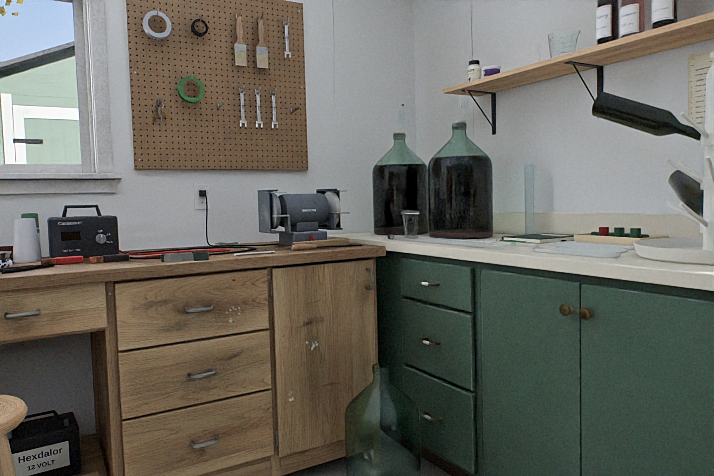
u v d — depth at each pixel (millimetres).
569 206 2197
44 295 1604
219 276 1868
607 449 1429
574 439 1517
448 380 1975
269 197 2228
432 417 2068
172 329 1794
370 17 2863
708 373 1202
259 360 1954
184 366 1819
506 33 2434
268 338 1968
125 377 1726
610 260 1439
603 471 1443
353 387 2160
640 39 1689
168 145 2345
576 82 2139
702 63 1737
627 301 1358
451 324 1944
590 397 1465
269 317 1990
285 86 2609
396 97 2965
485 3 2534
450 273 1933
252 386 1944
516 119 2411
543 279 1580
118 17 2248
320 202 2323
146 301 1750
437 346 2019
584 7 2091
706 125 1433
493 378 1777
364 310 2173
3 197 2069
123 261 1875
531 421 1648
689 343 1234
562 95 2198
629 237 1842
